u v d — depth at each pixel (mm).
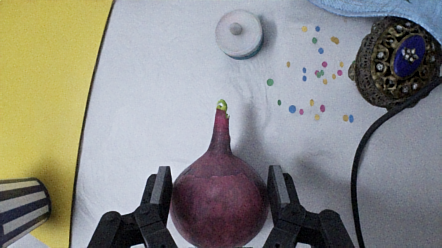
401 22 172
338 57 221
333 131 226
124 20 258
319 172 230
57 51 273
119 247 150
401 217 216
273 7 230
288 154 234
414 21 165
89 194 277
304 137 231
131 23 257
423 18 167
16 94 290
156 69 254
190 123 250
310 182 231
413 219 214
